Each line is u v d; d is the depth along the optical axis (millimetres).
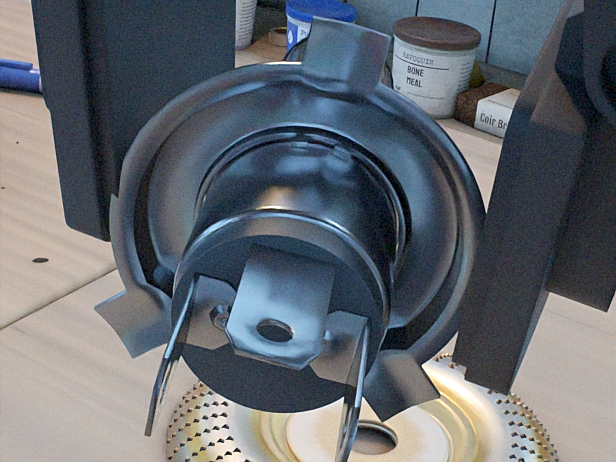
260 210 116
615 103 97
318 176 123
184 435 303
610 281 118
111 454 303
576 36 100
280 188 119
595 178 110
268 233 112
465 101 1743
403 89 1763
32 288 375
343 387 120
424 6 2088
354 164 129
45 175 453
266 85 124
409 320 141
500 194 107
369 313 115
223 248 113
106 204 134
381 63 121
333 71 123
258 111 130
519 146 102
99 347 348
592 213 113
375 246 119
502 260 111
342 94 124
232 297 116
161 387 102
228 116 131
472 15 2042
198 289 116
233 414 307
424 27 1767
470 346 124
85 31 115
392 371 140
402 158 131
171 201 137
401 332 141
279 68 122
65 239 407
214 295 116
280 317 103
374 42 120
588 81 96
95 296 375
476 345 121
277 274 109
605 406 345
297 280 109
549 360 366
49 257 395
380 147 131
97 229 136
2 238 404
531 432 314
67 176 131
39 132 491
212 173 133
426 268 138
